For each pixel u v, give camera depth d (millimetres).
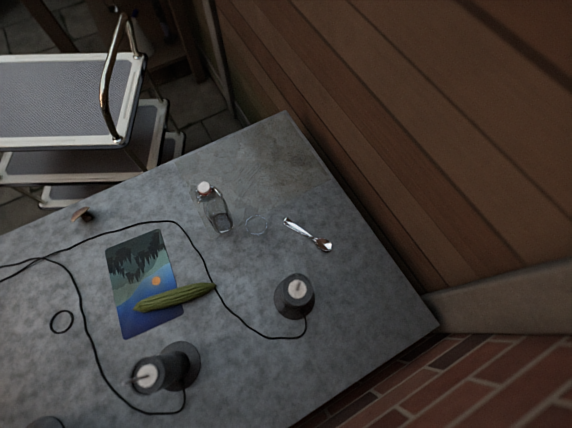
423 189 578
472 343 564
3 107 1086
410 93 494
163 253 711
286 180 790
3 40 2202
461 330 631
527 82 331
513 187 405
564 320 394
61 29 1384
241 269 696
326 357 620
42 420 574
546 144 343
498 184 424
